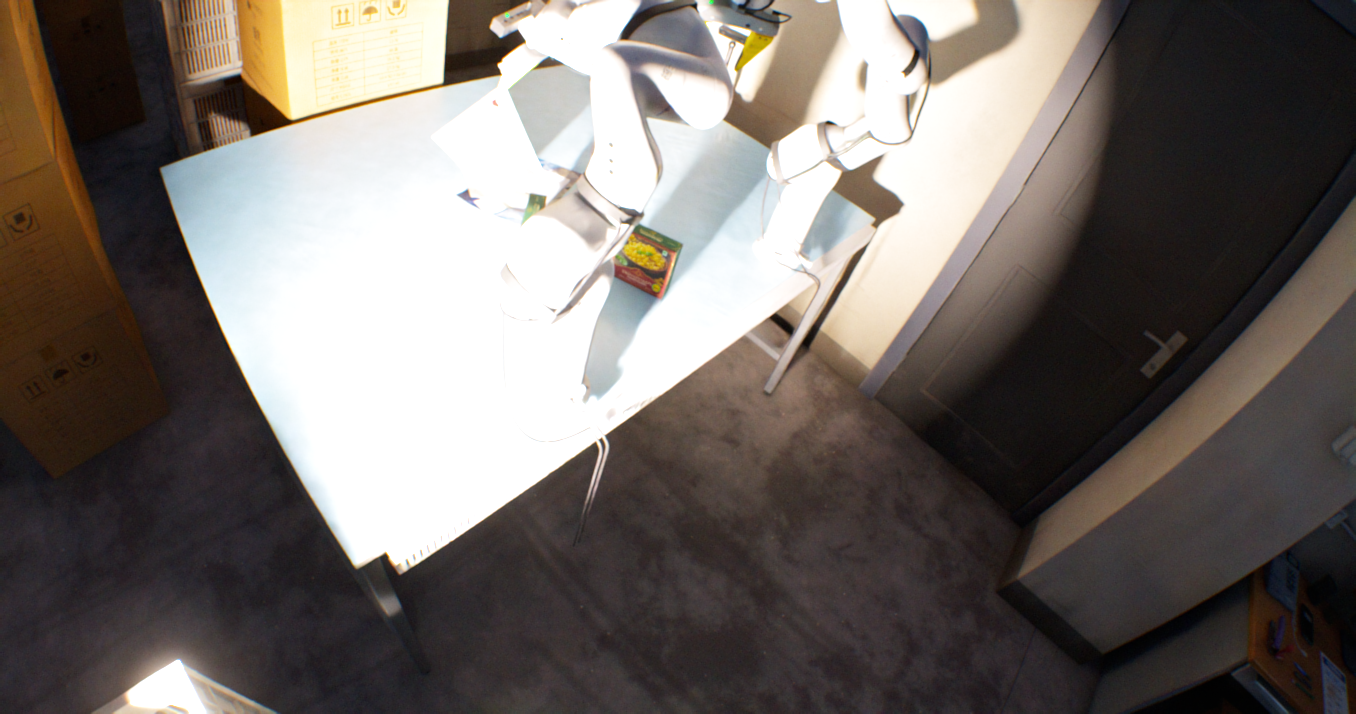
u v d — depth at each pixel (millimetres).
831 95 2042
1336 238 963
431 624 1425
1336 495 929
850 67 1943
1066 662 1725
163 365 1687
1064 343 1798
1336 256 935
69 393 1209
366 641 1336
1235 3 1014
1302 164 1036
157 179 2322
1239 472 1148
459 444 883
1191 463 1253
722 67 650
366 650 1319
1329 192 985
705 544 1820
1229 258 1295
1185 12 1131
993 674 1658
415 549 748
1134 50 1287
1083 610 1651
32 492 1196
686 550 1789
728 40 2231
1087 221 1596
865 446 2280
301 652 1254
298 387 866
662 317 1202
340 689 1224
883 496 2120
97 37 2103
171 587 1227
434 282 1112
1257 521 1129
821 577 1821
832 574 1837
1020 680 1652
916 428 2382
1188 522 1298
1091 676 1691
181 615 1189
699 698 1460
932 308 2100
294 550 1441
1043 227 1710
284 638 1263
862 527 1999
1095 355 1728
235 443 1599
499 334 1062
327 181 1250
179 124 1886
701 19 686
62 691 890
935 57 1721
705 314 1241
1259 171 1144
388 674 1294
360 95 1545
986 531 2103
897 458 2274
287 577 1380
